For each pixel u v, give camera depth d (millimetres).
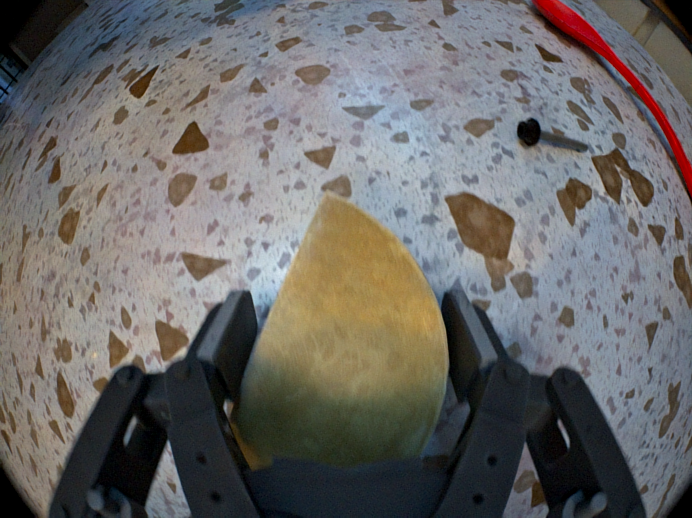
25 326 132
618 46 171
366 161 141
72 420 115
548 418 64
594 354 112
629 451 93
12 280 144
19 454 101
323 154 143
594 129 142
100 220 145
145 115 162
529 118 130
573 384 60
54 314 133
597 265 122
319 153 143
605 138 140
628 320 114
